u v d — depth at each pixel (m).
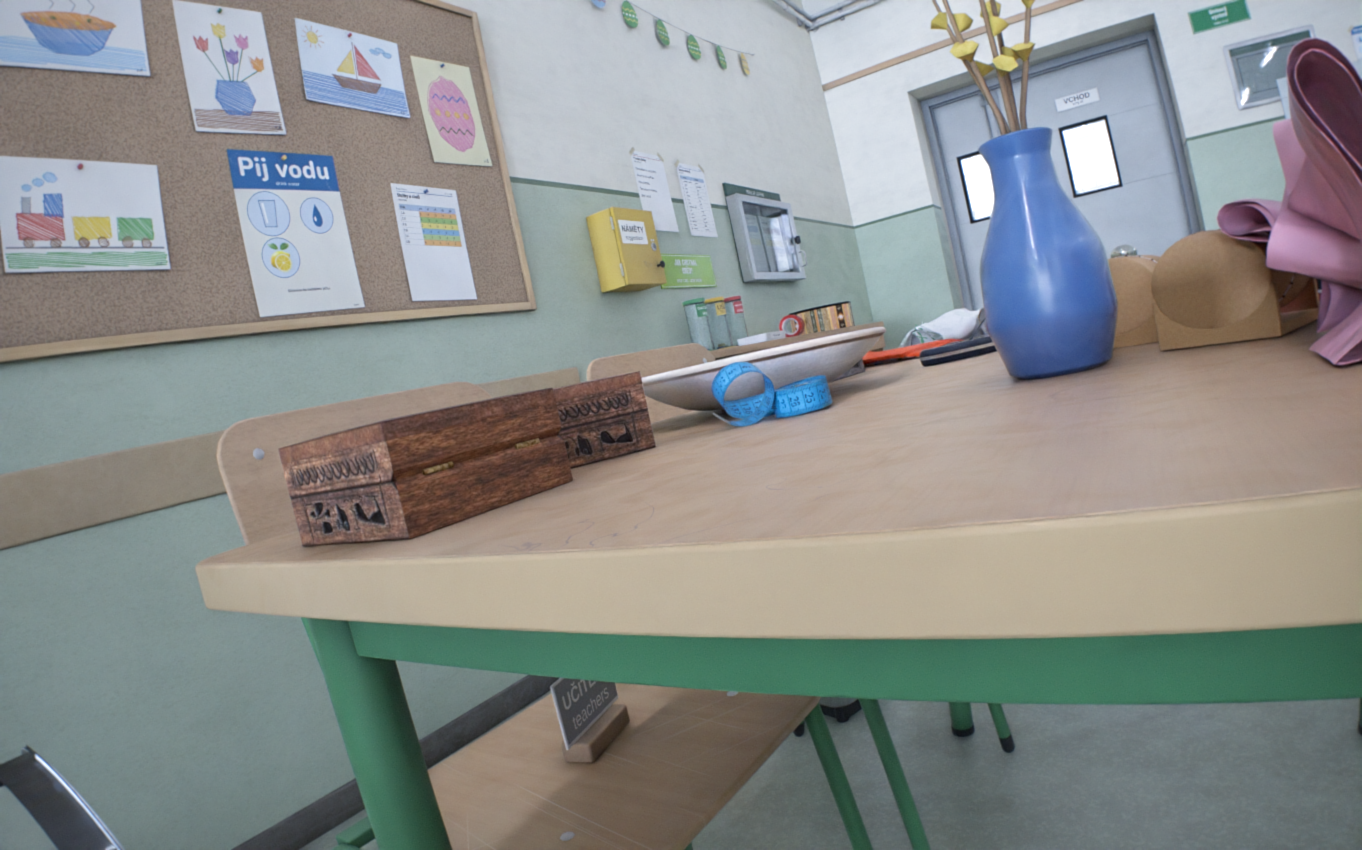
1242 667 0.162
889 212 4.388
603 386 0.459
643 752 0.657
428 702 1.680
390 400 0.823
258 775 1.330
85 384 1.175
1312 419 0.159
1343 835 0.775
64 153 1.158
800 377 0.576
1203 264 0.350
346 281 1.636
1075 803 1.036
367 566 0.268
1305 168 0.259
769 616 0.176
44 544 1.089
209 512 1.336
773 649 0.237
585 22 2.527
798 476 0.250
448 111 1.945
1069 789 1.074
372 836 0.622
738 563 0.178
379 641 0.365
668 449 0.442
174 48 1.339
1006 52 0.386
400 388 1.738
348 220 1.658
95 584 1.149
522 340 2.092
